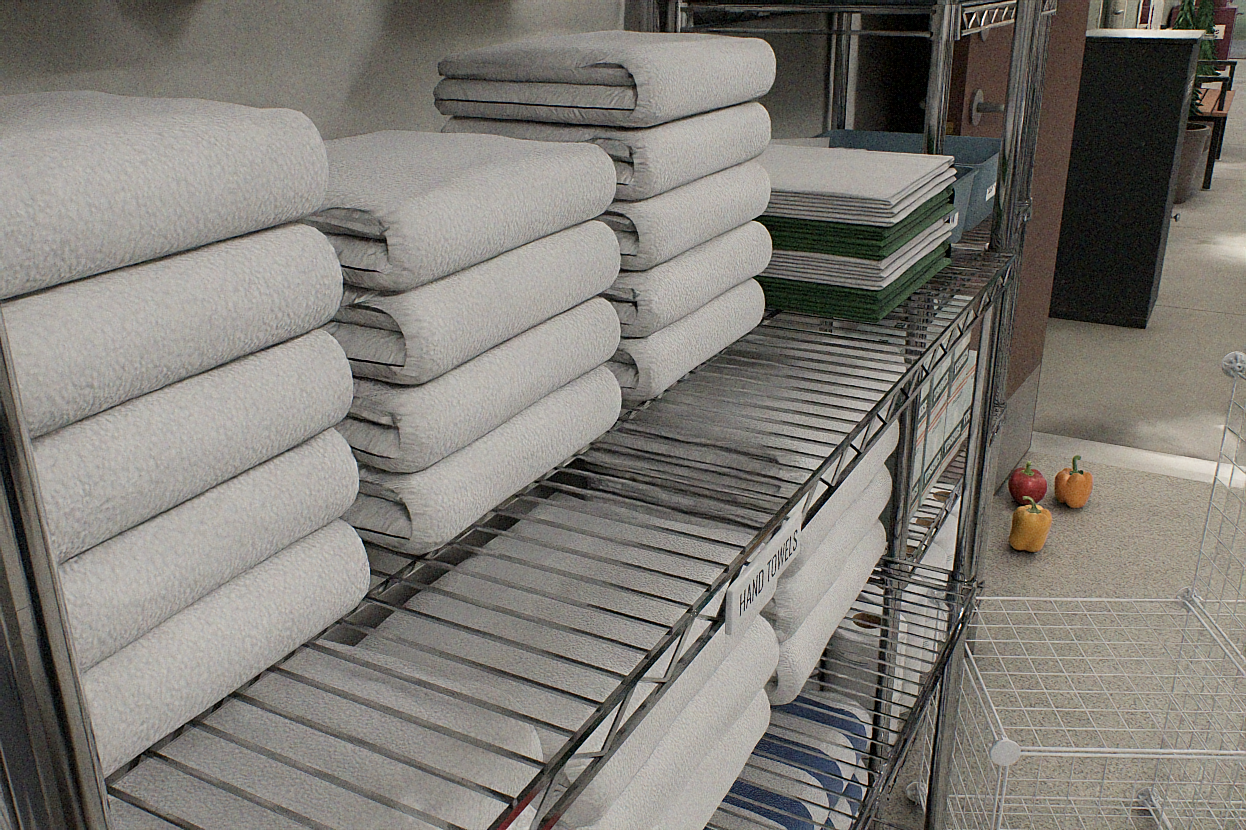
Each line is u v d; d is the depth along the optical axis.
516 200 0.598
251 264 0.442
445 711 0.653
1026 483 2.755
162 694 0.438
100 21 0.727
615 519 0.634
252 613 0.476
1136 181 3.956
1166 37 3.774
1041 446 3.116
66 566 0.402
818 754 1.061
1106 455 3.053
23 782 0.241
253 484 0.472
